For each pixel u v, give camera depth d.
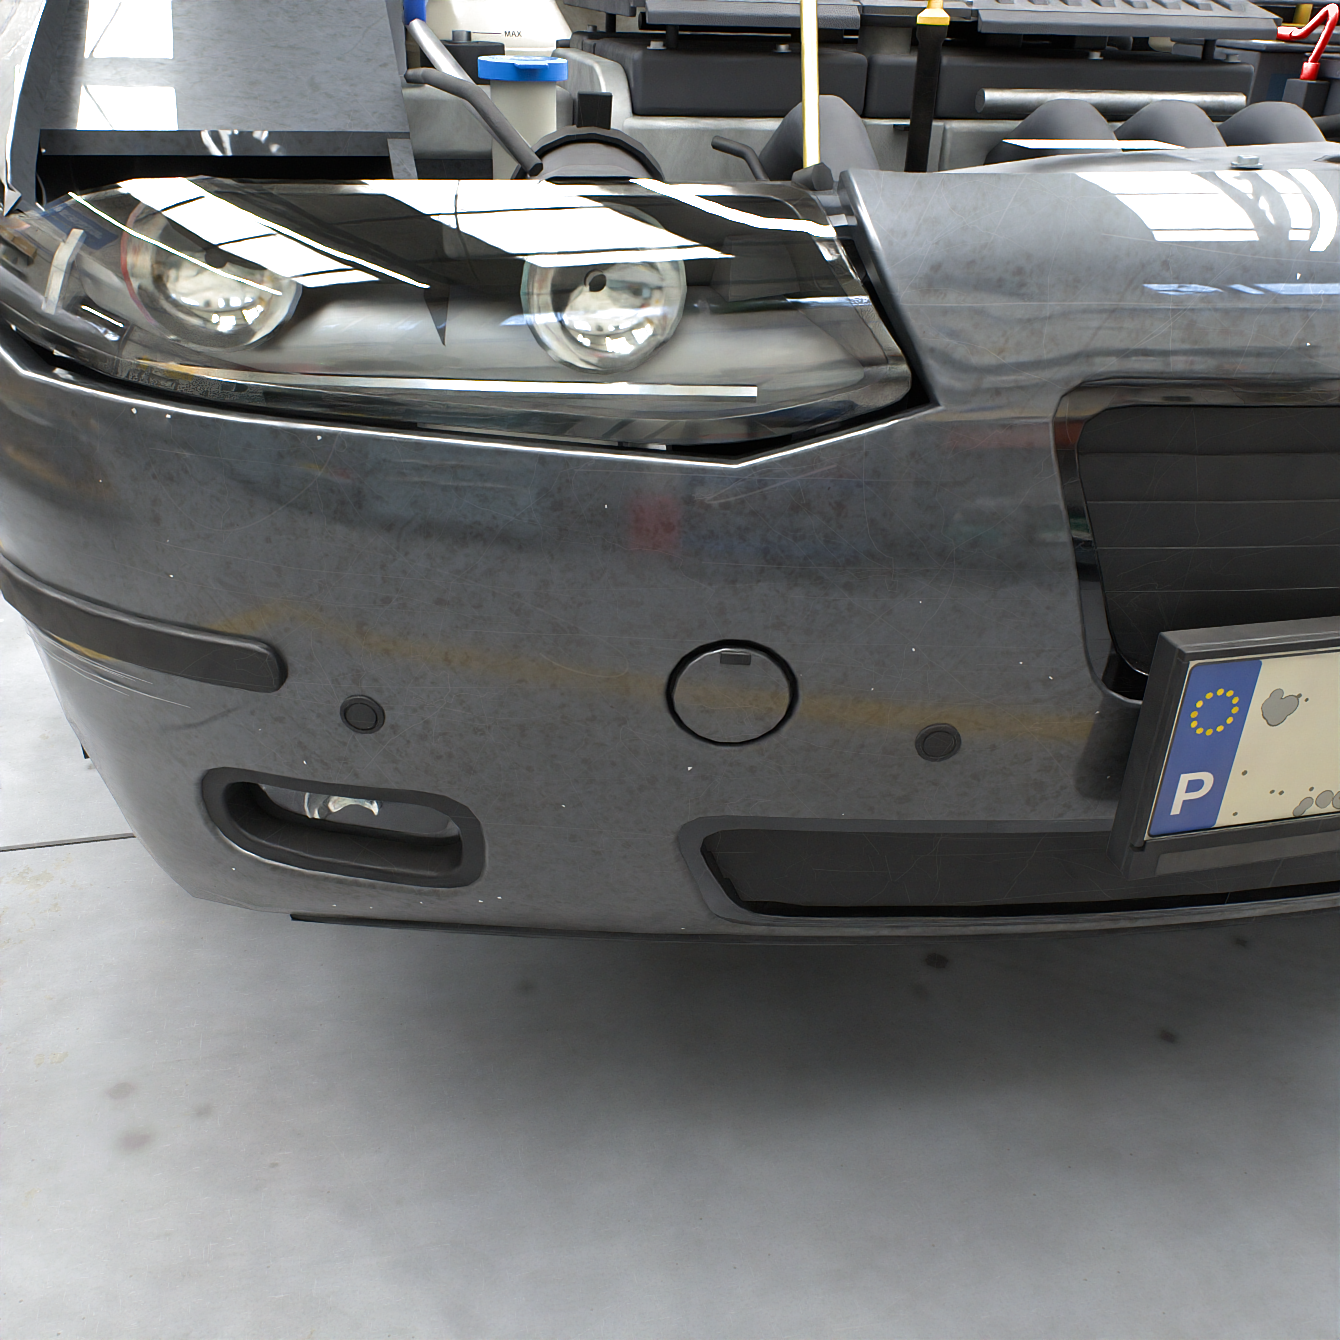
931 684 0.675
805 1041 1.109
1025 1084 1.075
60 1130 0.999
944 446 0.622
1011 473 0.627
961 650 0.665
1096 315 0.613
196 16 0.873
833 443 0.621
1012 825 0.738
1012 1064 1.094
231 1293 0.883
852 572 0.645
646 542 0.641
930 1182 0.984
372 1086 1.049
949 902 0.807
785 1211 0.957
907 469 0.625
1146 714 0.667
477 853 0.762
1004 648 0.666
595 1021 1.122
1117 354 0.615
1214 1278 0.919
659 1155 0.998
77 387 0.658
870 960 1.203
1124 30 1.024
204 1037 1.090
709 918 0.804
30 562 0.738
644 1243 0.928
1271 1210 0.972
